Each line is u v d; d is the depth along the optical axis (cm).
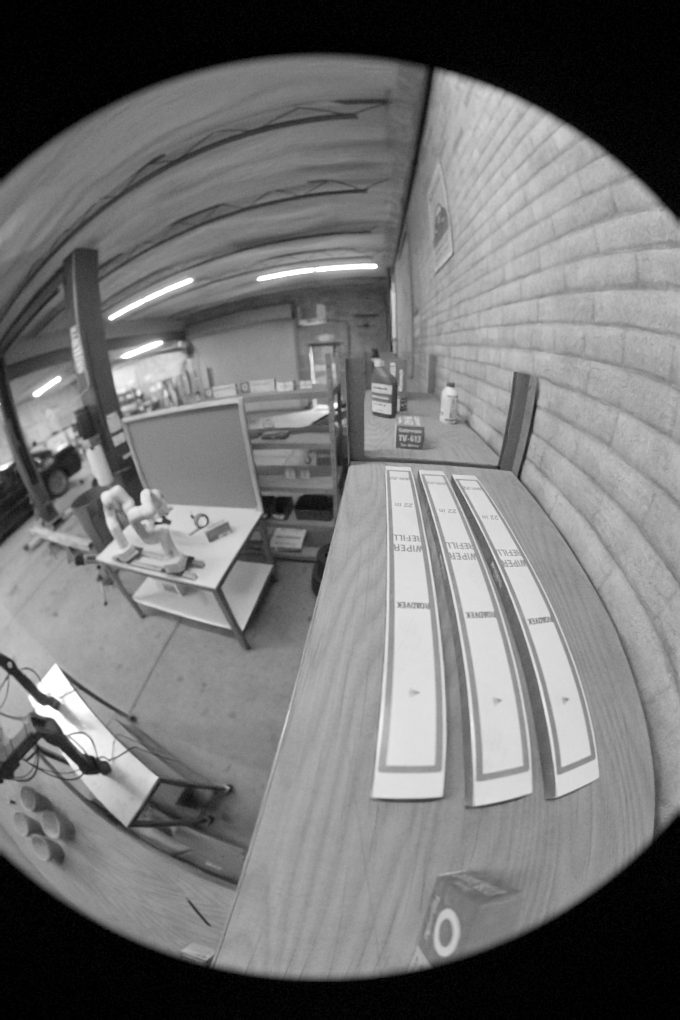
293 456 510.6
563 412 38.1
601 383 25.3
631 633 18.6
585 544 32.9
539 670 19.5
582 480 34.2
